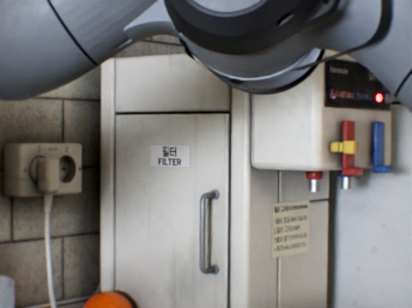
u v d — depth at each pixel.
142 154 1.327
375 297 1.419
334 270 1.461
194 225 1.273
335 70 1.186
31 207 1.313
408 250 1.386
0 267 1.267
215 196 1.247
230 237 1.240
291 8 0.595
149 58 1.318
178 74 1.287
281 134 1.189
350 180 1.302
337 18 0.638
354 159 1.212
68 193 1.321
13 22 0.665
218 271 1.250
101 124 1.374
